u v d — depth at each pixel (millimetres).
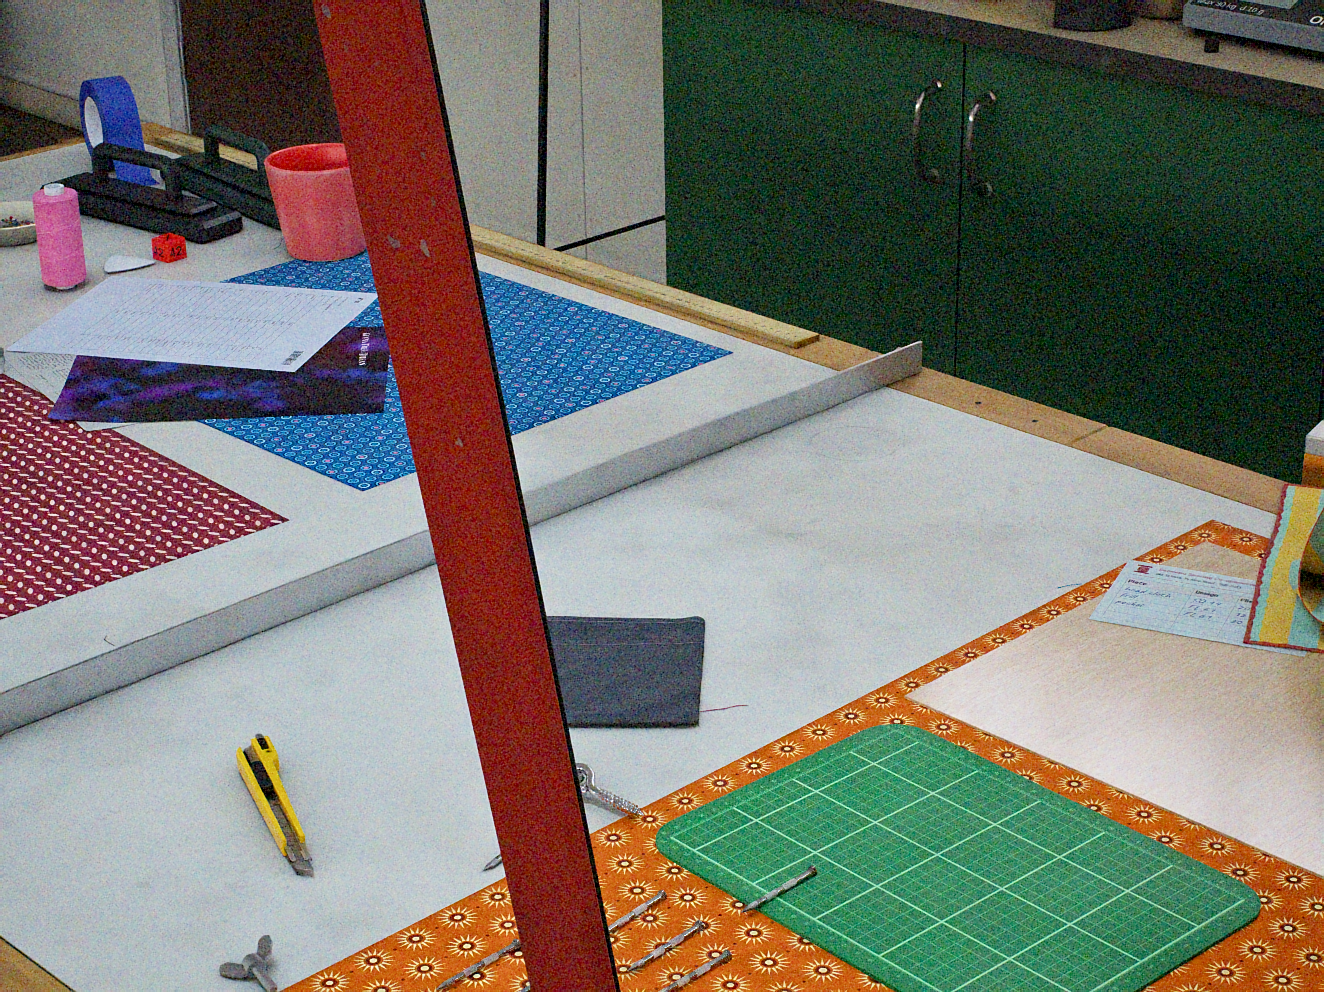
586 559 1883
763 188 3845
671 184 3989
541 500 1939
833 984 1379
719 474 2025
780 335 2298
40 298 2443
